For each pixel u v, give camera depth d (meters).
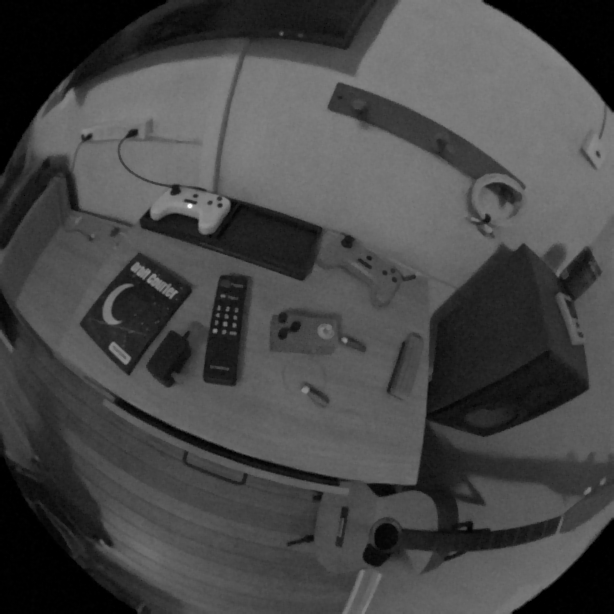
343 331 0.471
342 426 0.389
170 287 0.398
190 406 0.337
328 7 0.154
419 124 0.376
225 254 0.473
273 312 0.450
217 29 0.182
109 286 0.359
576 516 0.149
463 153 0.395
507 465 0.517
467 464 0.671
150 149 0.488
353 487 0.726
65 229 0.570
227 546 0.702
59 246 0.541
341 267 0.542
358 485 0.714
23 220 0.312
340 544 0.613
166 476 0.783
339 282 0.521
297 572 0.705
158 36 0.142
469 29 0.147
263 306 0.450
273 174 0.539
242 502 0.833
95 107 0.311
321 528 0.728
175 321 0.389
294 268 0.473
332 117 0.413
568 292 0.366
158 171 0.547
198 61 0.295
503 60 0.184
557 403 0.344
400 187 0.509
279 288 0.476
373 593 0.601
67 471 0.541
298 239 0.530
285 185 0.558
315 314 0.471
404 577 0.386
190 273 0.437
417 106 0.356
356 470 0.359
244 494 0.854
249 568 0.664
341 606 0.606
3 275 0.250
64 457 0.573
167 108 0.393
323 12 0.166
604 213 0.321
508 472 0.499
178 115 0.414
